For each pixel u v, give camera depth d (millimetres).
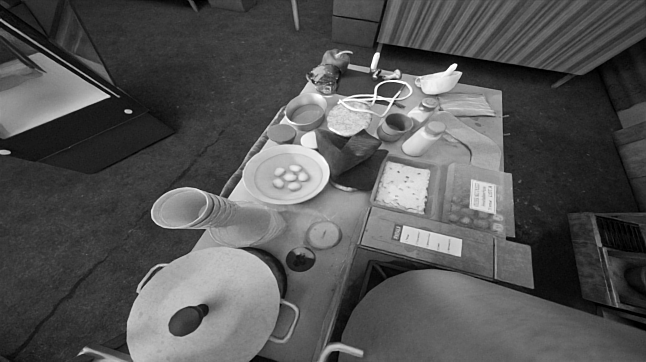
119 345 260
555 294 1003
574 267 1066
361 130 421
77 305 929
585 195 1272
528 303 125
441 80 476
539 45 1459
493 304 127
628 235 1051
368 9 1667
